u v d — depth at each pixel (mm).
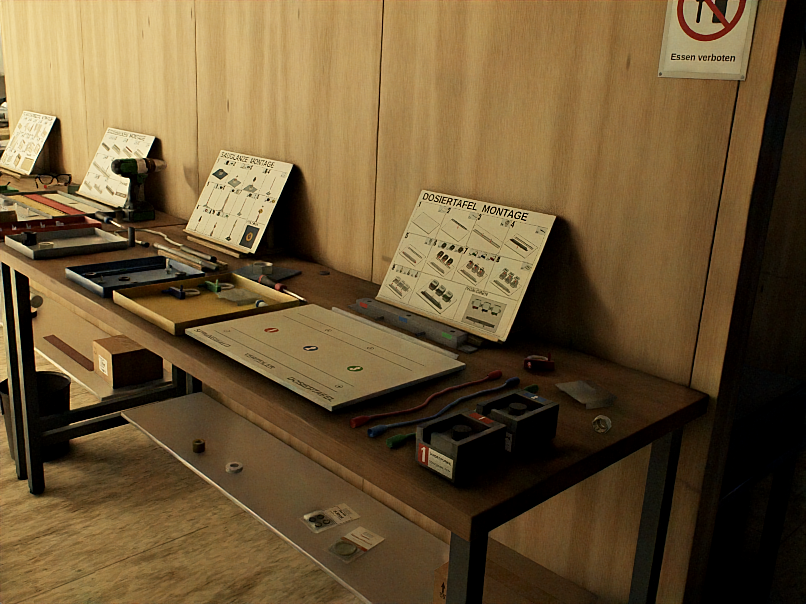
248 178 2520
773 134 1426
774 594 2314
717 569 2139
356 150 2199
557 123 1705
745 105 1412
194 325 1709
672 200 1539
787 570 2434
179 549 2367
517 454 1223
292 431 1341
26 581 2188
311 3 2245
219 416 2777
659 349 1608
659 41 1510
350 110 2192
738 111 1422
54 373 2949
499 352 1696
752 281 1518
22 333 2469
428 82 1962
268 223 2474
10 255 2288
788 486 2166
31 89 3904
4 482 2683
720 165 1460
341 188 2272
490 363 1627
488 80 1824
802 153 3604
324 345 1614
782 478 2159
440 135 1959
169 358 1640
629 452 1340
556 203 1738
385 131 2102
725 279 1486
